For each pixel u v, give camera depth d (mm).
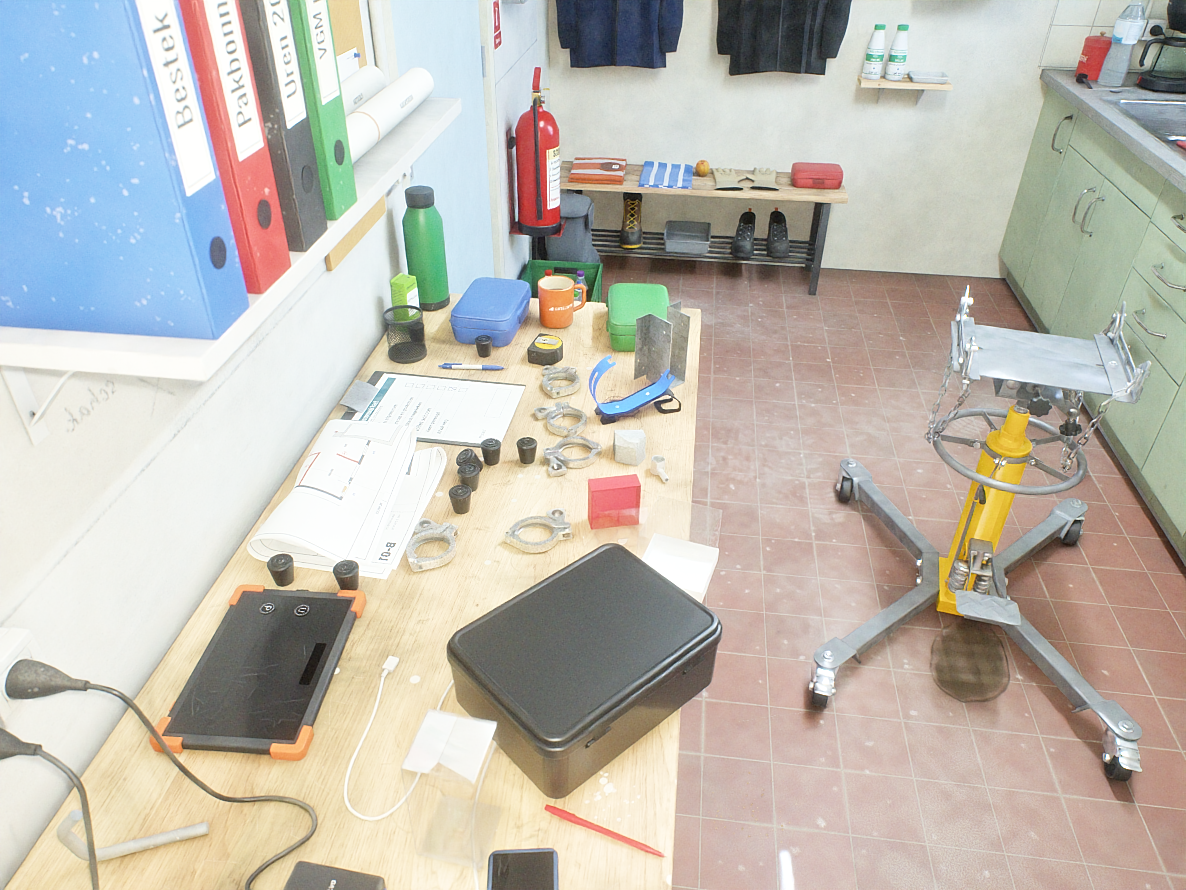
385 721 1112
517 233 3247
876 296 3926
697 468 2847
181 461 1222
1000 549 2544
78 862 958
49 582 982
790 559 2496
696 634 1099
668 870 958
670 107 3850
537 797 1028
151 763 1059
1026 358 1930
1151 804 1881
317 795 1027
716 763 1946
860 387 3278
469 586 1312
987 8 3495
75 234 697
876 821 1838
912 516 2661
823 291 3962
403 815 1007
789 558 2499
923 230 4023
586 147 3992
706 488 2760
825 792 1891
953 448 2959
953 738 2009
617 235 4090
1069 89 3309
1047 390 1974
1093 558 2518
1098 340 1997
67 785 1041
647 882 947
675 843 1791
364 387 1746
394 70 1931
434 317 2032
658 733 1103
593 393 1642
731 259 3898
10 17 607
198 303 721
